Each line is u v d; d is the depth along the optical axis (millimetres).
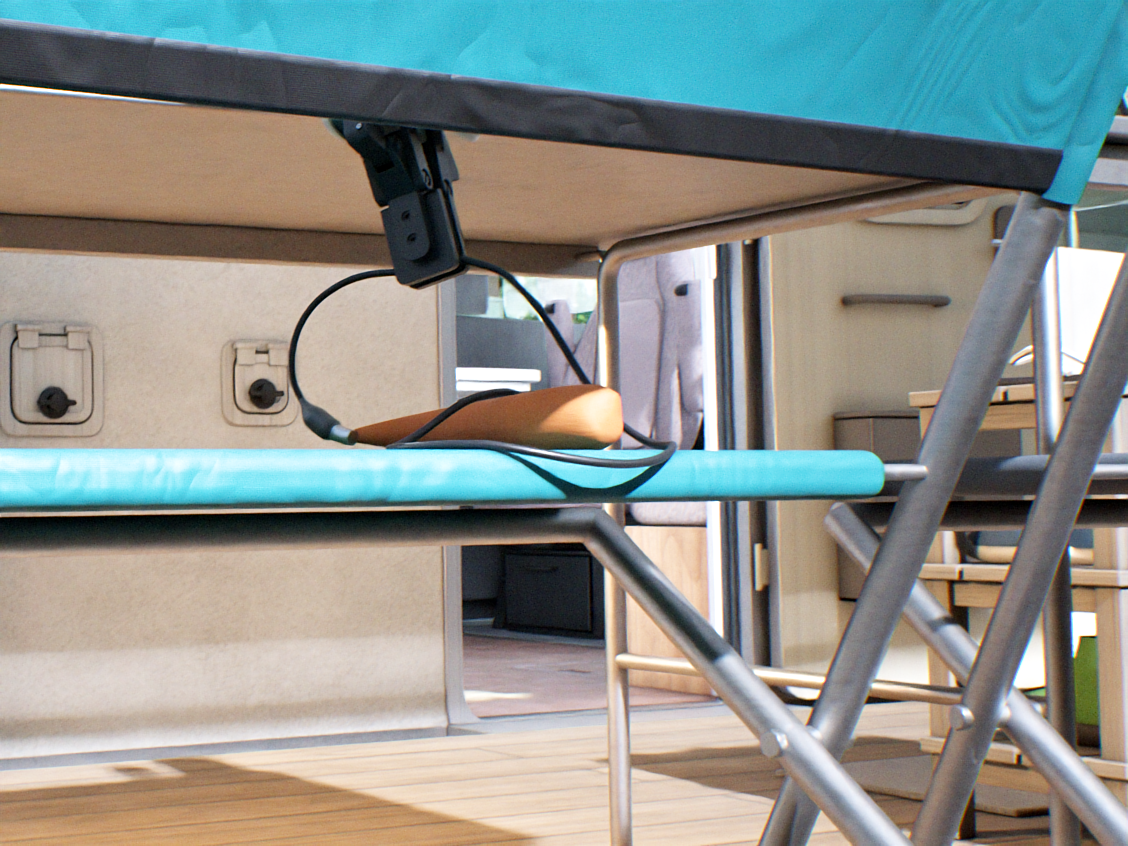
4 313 3184
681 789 2727
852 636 923
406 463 735
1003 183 820
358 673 3437
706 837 2348
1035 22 788
